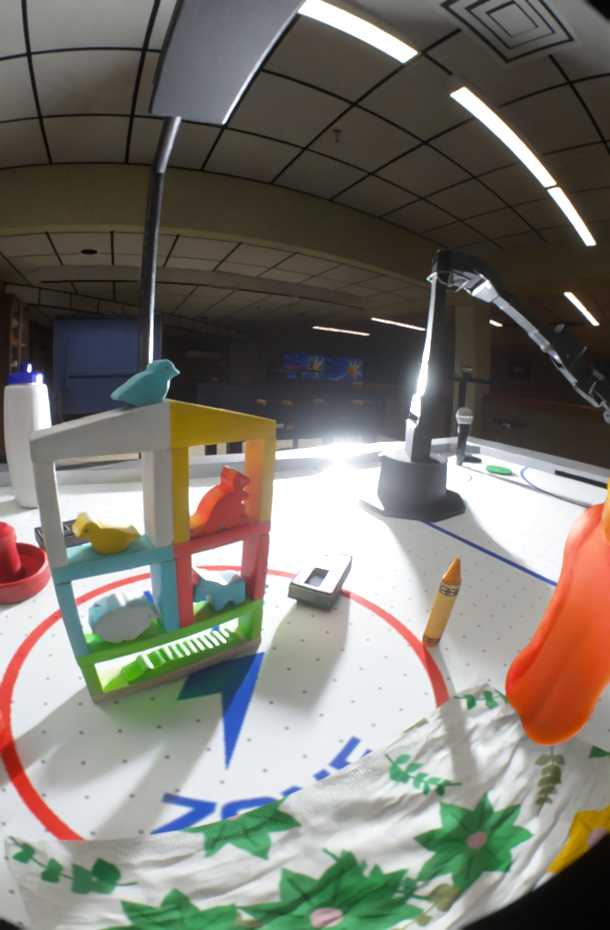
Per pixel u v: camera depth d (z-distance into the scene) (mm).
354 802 94
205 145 1874
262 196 2459
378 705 167
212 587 208
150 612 182
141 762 124
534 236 2251
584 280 2021
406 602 283
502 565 316
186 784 112
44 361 6337
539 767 66
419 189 2151
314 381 8392
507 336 6711
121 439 158
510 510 477
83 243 2758
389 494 540
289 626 263
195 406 178
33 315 4812
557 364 448
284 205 2536
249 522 216
